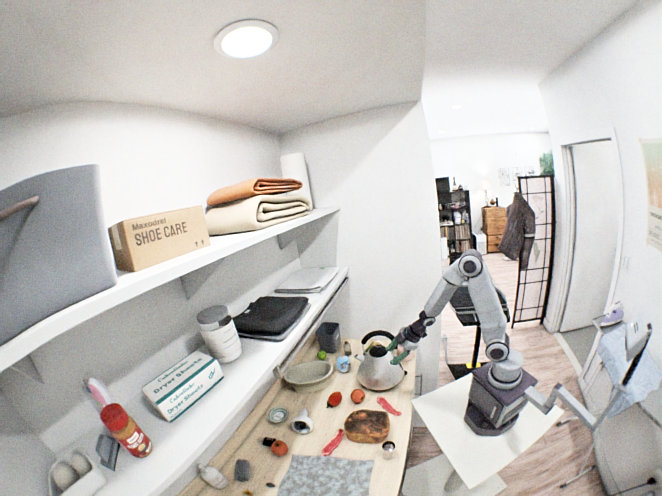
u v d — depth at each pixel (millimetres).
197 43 352
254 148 1046
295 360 1183
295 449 674
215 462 542
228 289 833
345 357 1085
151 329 516
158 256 391
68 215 187
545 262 1924
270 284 1092
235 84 595
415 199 1091
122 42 219
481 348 2067
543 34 666
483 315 577
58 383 173
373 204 1166
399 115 1019
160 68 381
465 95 2129
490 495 540
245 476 505
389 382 908
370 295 1286
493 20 761
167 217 415
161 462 225
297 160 1042
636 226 522
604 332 650
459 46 1153
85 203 215
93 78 256
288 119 1034
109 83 319
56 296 156
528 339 1904
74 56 128
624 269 679
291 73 608
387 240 1184
